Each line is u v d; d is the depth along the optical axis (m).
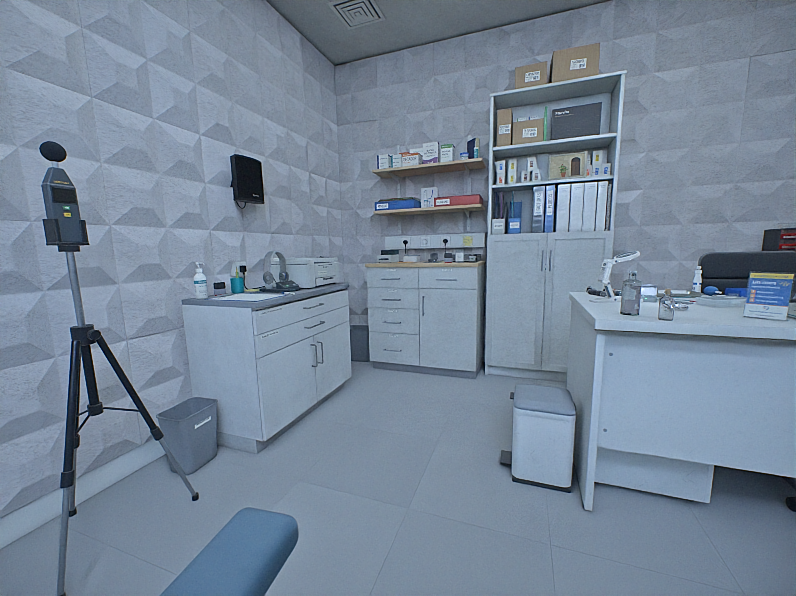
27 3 1.189
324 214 2.942
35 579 1.067
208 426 1.624
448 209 2.648
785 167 2.144
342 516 1.293
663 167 2.332
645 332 1.107
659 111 2.322
